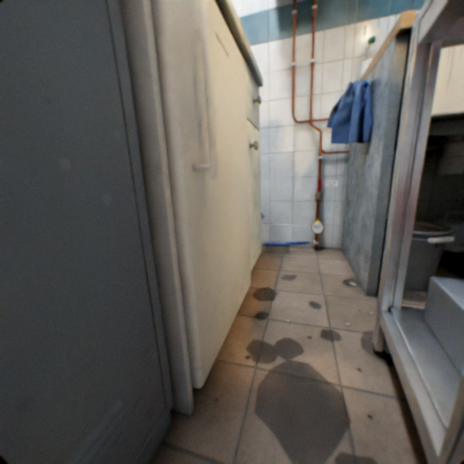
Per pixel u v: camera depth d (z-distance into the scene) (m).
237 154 0.642
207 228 0.450
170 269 0.368
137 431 0.321
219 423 0.425
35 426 0.194
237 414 0.440
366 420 0.420
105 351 0.262
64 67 0.208
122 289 0.285
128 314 0.296
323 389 0.483
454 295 0.380
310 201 1.361
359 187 0.987
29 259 0.186
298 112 1.264
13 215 0.175
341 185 1.289
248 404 0.459
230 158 0.581
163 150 0.328
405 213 0.469
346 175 1.270
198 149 0.400
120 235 0.279
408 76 0.430
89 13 0.231
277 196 1.412
